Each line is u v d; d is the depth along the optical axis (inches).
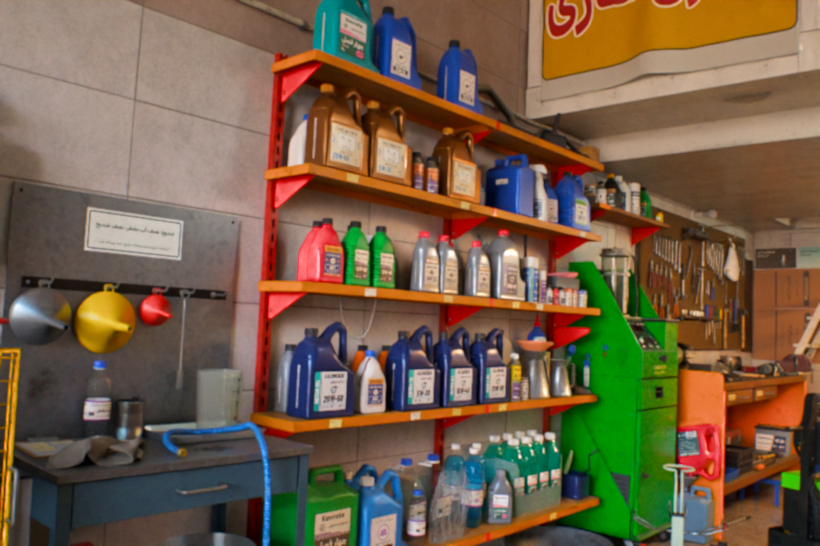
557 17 140.75
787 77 113.12
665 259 189.86
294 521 89.86
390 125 101.42
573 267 154.58
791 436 207.34
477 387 117.02
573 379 139.83
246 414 94.88
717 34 119.35
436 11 124.78
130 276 82.85
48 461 64.95
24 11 74.84
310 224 103.35
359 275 96.36
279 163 98.04
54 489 60.88
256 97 96.75
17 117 74.30
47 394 75.75
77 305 78.28
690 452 155.46
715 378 158.46
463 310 121.79
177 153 87.96
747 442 218.68
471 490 116.85
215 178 91.89
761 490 207.48
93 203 79.74
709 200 197.43
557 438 152.09
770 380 182.73
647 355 144.16
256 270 96.40
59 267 76.90
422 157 121.48
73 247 78.04
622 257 158.91
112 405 81.00
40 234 75.48
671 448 152.79
